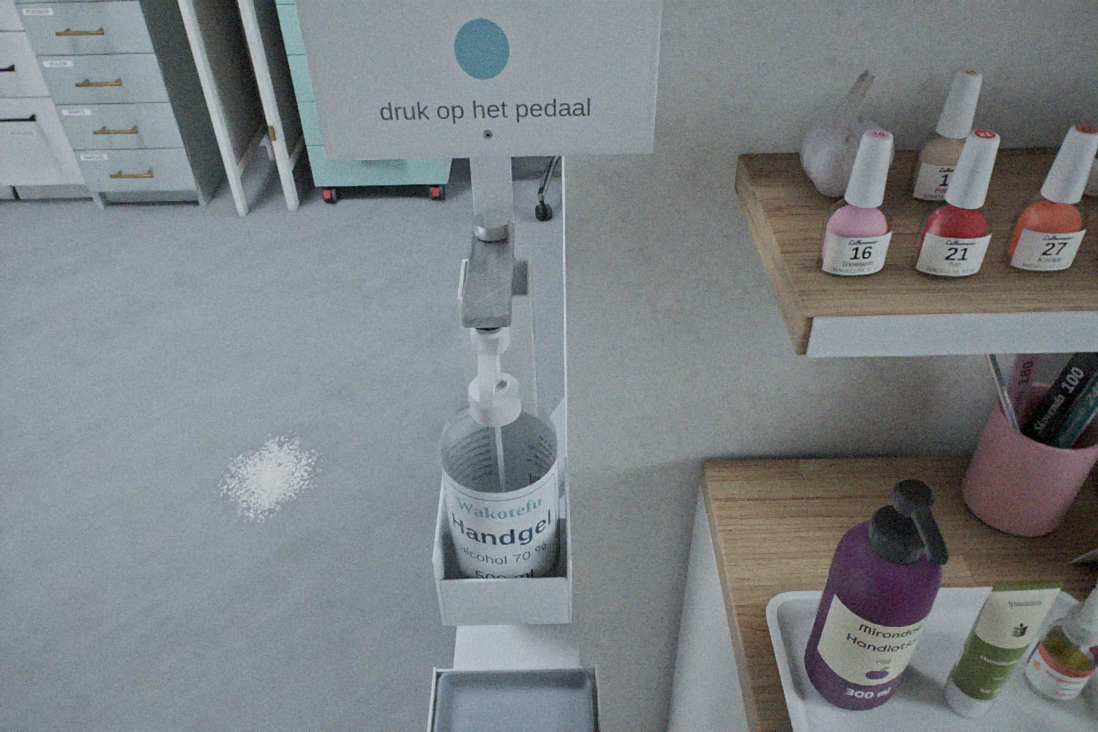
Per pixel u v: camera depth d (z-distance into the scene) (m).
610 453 0.775
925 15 0.534
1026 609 0.506
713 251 0.641
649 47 0.457
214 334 2.319
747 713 0.599
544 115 0.480
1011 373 0.720
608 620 0.939
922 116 0.575
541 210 2.729
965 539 0.688
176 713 1.477
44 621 1.625
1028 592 0.504
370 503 1.840
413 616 1.619
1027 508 0.667
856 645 0.528
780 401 0.737
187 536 1.779
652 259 0.644
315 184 2.828
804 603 0.631
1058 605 0.629
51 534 1.790
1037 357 0.662
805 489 0.733
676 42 0.542
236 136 2.768
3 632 1.608
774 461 0.759
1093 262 0.476
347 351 2.251
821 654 0.560
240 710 1.479
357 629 1.599
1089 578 0.657
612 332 0.688
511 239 0.501
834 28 0.538
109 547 1.760
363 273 2.540
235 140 2.759
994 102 0.570
